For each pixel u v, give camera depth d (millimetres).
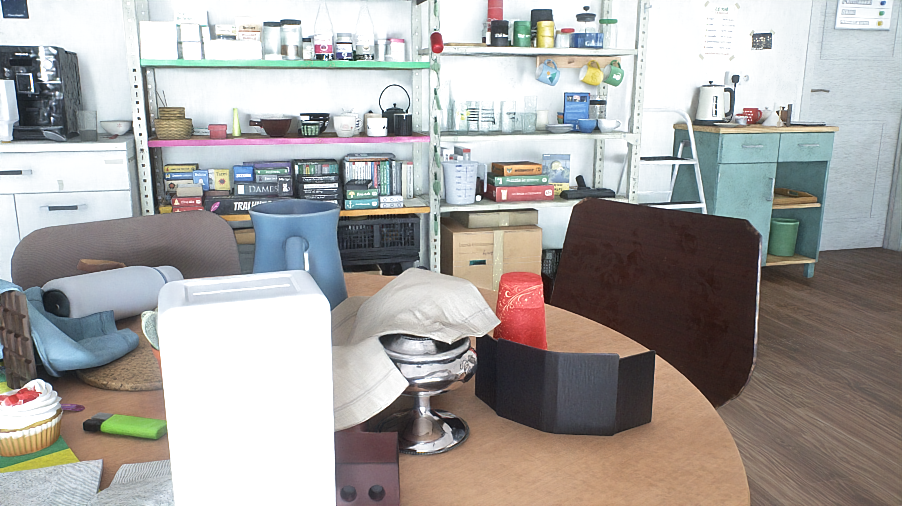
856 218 4673
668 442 668
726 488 591
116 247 1300
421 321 682
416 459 636
